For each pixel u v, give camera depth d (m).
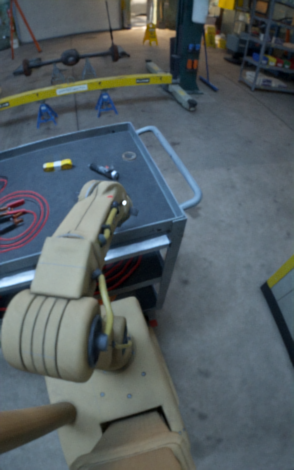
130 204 0.478
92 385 0.480
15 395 1.049
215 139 2.298
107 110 2.500
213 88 3.089
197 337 1.250
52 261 0.198
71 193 0.682
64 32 6.405
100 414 0.443
